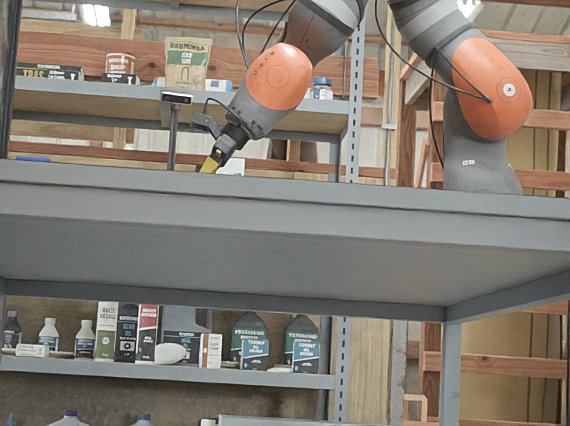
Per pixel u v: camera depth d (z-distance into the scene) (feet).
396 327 13.312
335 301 10.503
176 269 8.626
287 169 13.361
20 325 12.534
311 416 12.984
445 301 10.035
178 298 10.406
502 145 8.465
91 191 5.173
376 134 30.985
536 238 5.286
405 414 14.386
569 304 8.272
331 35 8.118
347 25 8.119
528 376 18.417
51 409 12.770
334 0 8.084
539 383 19.263
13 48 10.769
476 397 19.194
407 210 5.263
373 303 10.526
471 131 8.273
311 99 12.007
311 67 8.060
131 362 12.502
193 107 12.584
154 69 13.348
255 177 5.204
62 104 12.806
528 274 7.597
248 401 12.953
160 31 30.879
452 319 10.306
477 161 8.234
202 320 13.048
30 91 12.310
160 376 11.459
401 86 22.104
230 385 12.964
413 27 8.277
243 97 7.966
